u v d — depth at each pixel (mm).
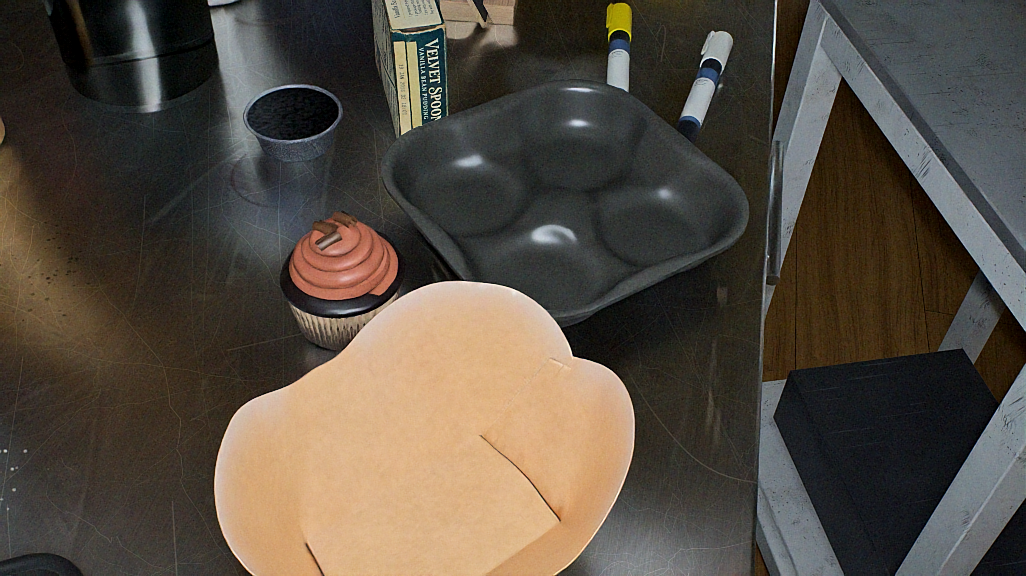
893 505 1165
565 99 662
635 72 729
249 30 747
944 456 1216
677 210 618
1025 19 932
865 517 1152
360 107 687
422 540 458
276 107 648
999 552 1127
